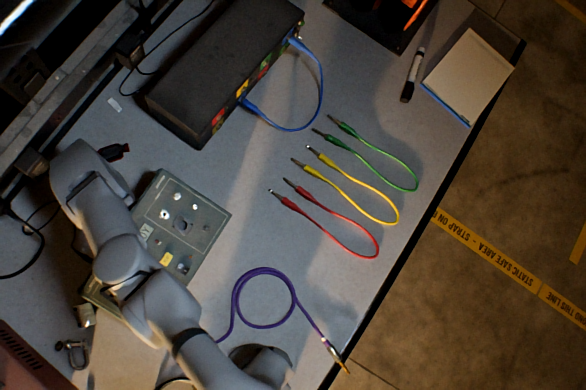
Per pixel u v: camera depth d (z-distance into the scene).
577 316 1.807
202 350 0.437
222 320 0.852
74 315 0.812
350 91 0.985
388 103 0.993
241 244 0.886
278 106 0.954
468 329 1.726
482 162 1.877
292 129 0.942
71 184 0.648
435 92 1.009
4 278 0.800
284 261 0.892
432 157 0.984
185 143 0.909
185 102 0.821
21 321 0.795
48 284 0.816
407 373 1.658
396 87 1.004
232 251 0.881
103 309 0.755
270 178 0.921
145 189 0.879
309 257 0.901
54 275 0.821
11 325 0.791
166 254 0.793
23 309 0.800
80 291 0.745
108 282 0.530
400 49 1.019
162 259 0.790
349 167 0.950
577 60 2.071
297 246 0.902
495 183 1.868
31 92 0.727
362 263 0.914
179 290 0.505
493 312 1.755
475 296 1.757
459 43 1.047
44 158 0.744
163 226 0.799
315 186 0.931
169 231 0.802
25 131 0.731
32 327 0.796
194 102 0.824
